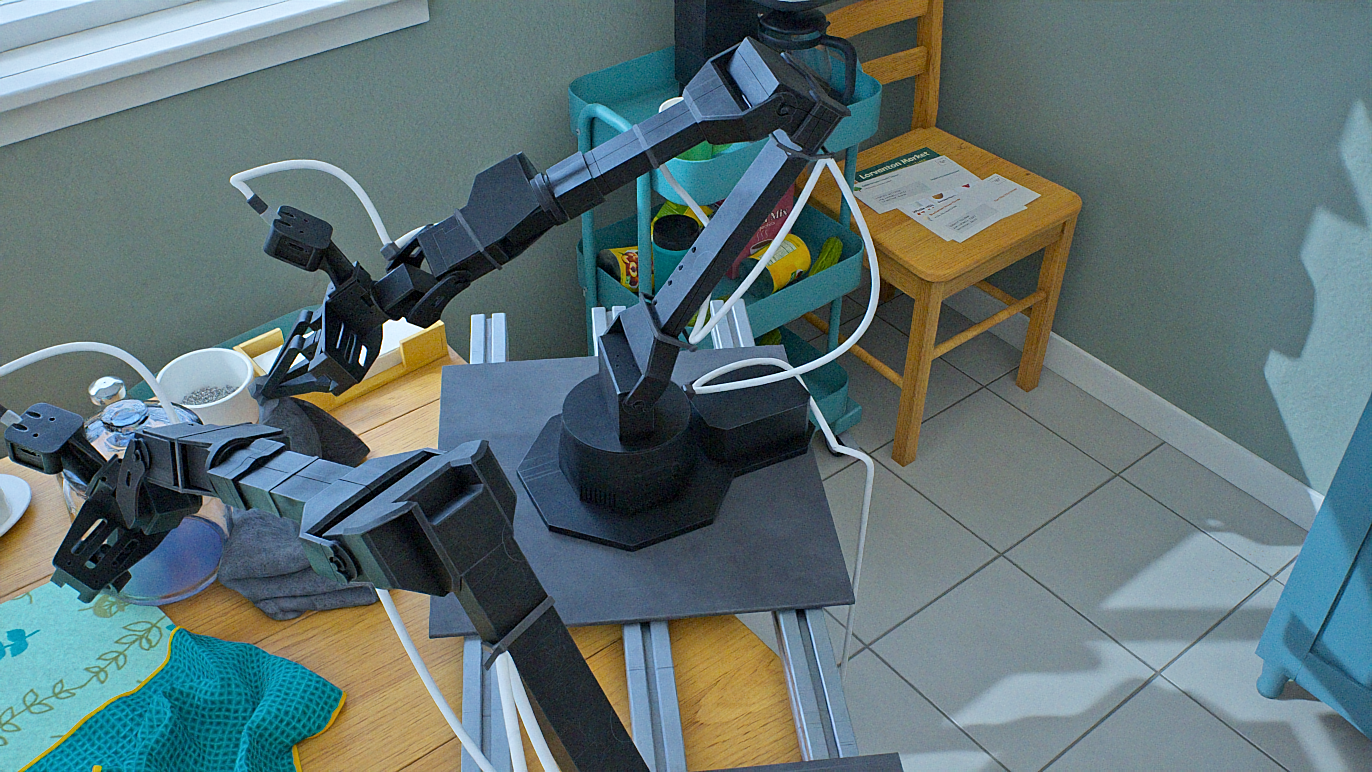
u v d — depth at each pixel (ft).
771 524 4.043
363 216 6.517
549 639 2.434
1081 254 8.279
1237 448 7.845
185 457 3.064
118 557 3.362
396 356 4.830
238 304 6.312
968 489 7.932
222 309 6.269
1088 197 8.052
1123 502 7.853
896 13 7.879
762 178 3.623
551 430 4.334
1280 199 7.002
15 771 3.482
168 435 3.049
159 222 5.827
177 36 5.376
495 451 4.294
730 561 3.920
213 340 6.326
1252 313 7.430
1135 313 8.117
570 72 6.887
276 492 2.712
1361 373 7.022
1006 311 7.990
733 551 3.952
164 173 5.723
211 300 6.204
